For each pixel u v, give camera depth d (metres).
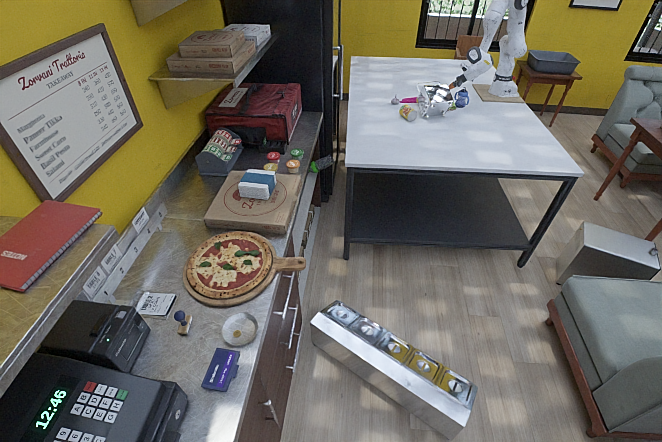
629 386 1.299
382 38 3.800
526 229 2.612
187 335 1.000
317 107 2.234
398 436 1.576
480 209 2.434
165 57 1.402
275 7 1.849
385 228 2.288
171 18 1.418
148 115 1.324
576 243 2.092
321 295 2.165
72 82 0.937
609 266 1.955
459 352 1.883
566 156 1.880
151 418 0.734
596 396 1.477
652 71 2.855
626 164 2.927
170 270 1.181
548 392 1.715
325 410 1.662
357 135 2.035
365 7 3.604
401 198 2.524
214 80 1.272
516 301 2.129
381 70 2.867
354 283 2.235
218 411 0.846
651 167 2.813
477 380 1.767
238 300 1.072
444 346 1.910
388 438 1.570
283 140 1.773
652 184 3.061
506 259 2.387
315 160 2.333
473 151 1.909
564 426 1.594
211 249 1.224
